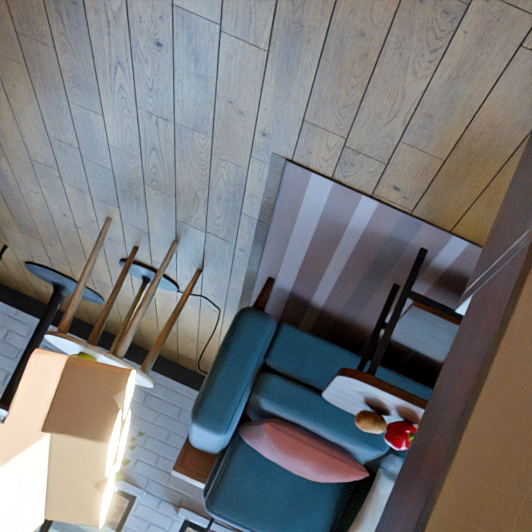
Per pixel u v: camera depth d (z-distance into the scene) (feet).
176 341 22.683
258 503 16.328
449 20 7.568
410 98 8.832
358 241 12.380
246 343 14.802
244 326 14.846
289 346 14.896
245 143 11.184
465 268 11.743
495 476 4.416
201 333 20.869
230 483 16.395
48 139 13.821
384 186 10.695
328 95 9.400
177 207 14.162
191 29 9.342
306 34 8.588
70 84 11.735
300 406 14.648
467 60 7.943
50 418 0.569
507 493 4.406
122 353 15.376
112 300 16.640
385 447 14.648
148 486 24.597
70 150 13.852
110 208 15.537
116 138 12.701
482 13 7.324
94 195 15.272
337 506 16.394
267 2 8.388
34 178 15.775
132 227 15.976
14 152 14.990
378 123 9.489
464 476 4.409
